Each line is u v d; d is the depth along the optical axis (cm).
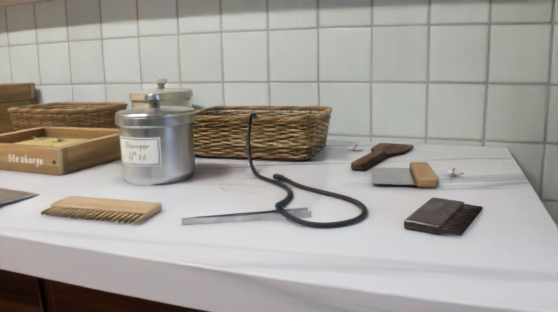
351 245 50.0
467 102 105.1
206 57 124.9
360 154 97.6
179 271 46.7
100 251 49.9
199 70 126.3
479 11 100.6
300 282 42.4
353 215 59.6
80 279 51.7
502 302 37.2
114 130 104.7
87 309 56.3
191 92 117.8
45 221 59.1
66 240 52.6
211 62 124.7
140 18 129.5
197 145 96.4
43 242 52.7
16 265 55.1
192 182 77.5
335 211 61.3
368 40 109.9
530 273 42.0
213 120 93.0
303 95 117.9
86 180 80.2
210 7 121.8
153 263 47.6
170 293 47.6
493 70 101.9
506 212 59.2
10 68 149.9
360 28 110.0
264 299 44.0
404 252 47.8
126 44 132.7
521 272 42.3
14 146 86.9
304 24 114.3
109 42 134.5
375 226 55.5
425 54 106.2
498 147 102.6
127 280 49.3
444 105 106.9
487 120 104.3
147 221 58.8
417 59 107.0
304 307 42.7
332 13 111.6
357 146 106.6
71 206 61.8
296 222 56.0
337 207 63.0
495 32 100.3
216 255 48.1
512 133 103.0
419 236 52.0
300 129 89.1
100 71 137.5
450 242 50.0
